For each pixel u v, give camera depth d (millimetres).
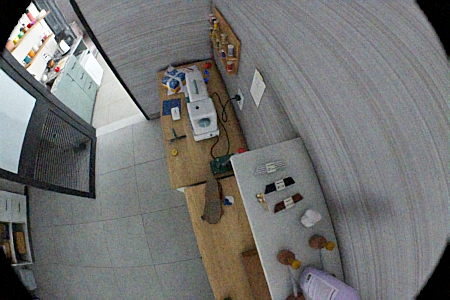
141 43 1018
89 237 1412
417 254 101
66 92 1357
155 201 1635
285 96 459
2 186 937
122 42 936
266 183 387
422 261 87
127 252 1404
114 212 1559
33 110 793
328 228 344
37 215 1387
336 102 269
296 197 367
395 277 132
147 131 1933
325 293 192
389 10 89
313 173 397
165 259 1413
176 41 1120
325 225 347
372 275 192
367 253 220
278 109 528
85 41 2987
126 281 1268
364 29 145
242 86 837
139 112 2036
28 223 1277
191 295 1272
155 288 1274
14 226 1094
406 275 109
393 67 127
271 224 352
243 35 600
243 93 856
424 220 103
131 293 1215
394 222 162
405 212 141
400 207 152
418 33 67
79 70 1614
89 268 1257
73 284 1112
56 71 1202
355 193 262
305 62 319
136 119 1996
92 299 1084
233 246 768
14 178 540
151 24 901
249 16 482
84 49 1779
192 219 815
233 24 659
